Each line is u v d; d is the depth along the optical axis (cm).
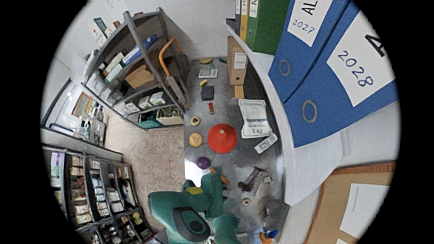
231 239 15.7
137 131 151.2
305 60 5.9
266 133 54.4
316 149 10.8
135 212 60.6
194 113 63.3
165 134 148.1
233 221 33.1
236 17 18.9
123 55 24.9
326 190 10.1
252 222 34.8
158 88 98.3
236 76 62.3
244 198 43.4
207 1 22.6
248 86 70.4
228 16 41.1
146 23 23.5
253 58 20.5
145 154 134.8
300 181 9.3
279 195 41.3
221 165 51.5
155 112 138.8
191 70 79.9
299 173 9.9
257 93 67.9
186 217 11.9
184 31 51.7
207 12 35.3
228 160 52.4
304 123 9.1
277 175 47.0
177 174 124.9
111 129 156.1
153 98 80.5
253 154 52.9
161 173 124.1
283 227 22.2
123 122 161.5
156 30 37.8
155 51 52.2
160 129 151.5
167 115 139.0
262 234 25.8
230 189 46.1
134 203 75.6
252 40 17.6
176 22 38.6
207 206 20.8
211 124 60.2
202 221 12.6
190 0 18.2
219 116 61.9
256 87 70.1
